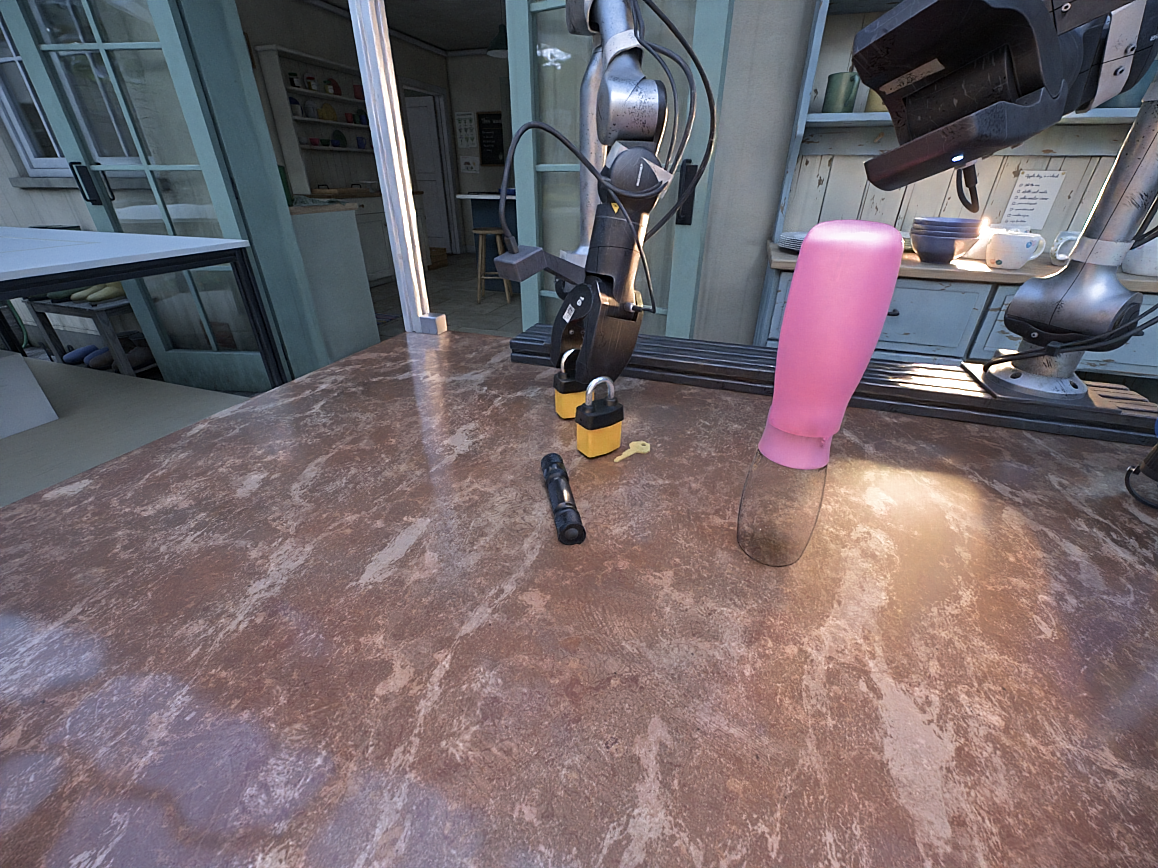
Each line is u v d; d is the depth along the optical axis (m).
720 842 0.235
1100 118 1.099
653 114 0.519
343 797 0.251
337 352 2.982
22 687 0.303
